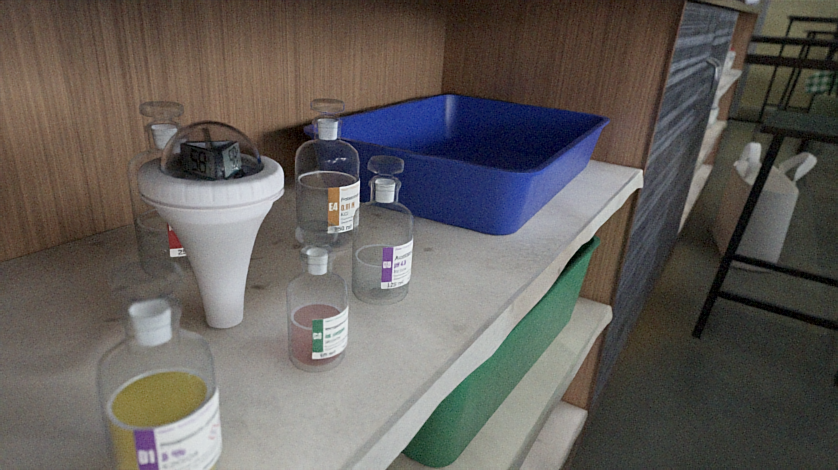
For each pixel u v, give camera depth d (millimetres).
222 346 423
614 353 1335
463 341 451
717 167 3616
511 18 1029
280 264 554
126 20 565
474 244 633
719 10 1338
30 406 354
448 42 1104
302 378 394
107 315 451
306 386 386
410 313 485
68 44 526
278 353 419
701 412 1365
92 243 568
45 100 521
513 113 1032
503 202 631
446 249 615
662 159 1169
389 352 430
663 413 1350
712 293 1623
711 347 1636
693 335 1677
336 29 829
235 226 392
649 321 1745
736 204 2192
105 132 574
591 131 838
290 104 787
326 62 828
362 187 715
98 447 326
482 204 643
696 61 1223
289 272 539
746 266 2156
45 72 515
